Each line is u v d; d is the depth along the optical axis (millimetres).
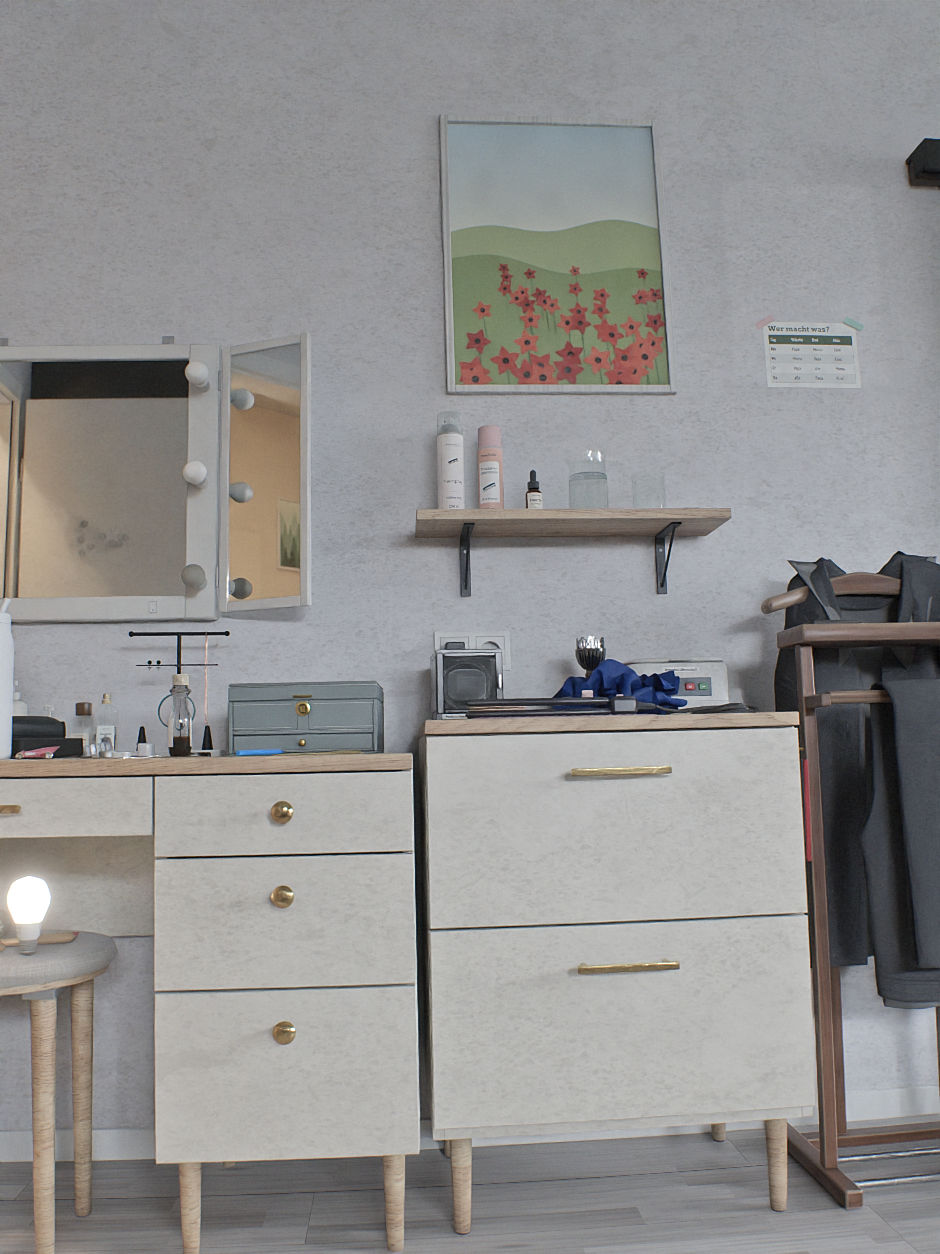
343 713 1689
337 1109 1450
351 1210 1621
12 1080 1852
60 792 1479
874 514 2118
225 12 2159
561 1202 1634
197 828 1487
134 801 1485
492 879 1548
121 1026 1879
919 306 2188
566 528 1979
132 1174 1772
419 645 2012
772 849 1585
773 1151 1576
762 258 2174
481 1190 1691
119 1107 1860
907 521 2121
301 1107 1447
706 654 2052
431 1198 1663
